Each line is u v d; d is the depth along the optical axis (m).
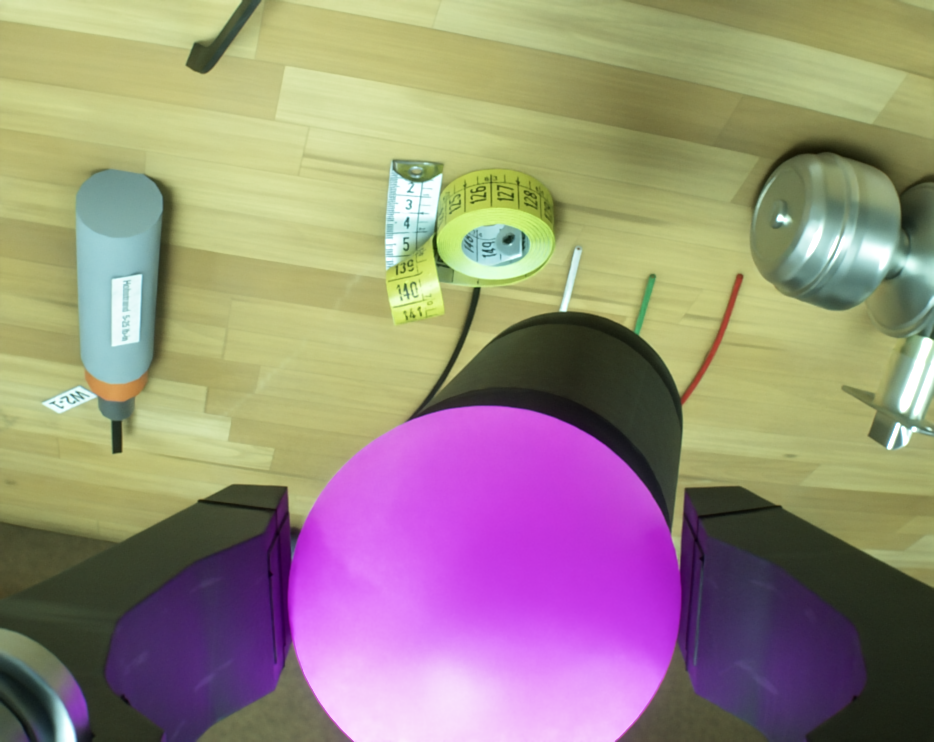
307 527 0.164
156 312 0.505
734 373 0.540
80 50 0.377
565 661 0.142
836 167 0.389
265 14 0.366
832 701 0.123
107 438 0.606
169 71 0.386
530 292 0.488
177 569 0.138
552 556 0.145
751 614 0.142
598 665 0.144
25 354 0.538
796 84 0.386
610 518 0.152
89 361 0.486
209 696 0.144
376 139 0.413
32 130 0.410
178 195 0.440
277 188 0.436
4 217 0.452
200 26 0.370
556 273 0.477
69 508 0.687
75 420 0.591
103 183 0.422
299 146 0.417
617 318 0.503
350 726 0.153
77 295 0.496
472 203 0.417
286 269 0.478
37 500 0.680
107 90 0.393
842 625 0.122
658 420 0.222
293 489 0.649
